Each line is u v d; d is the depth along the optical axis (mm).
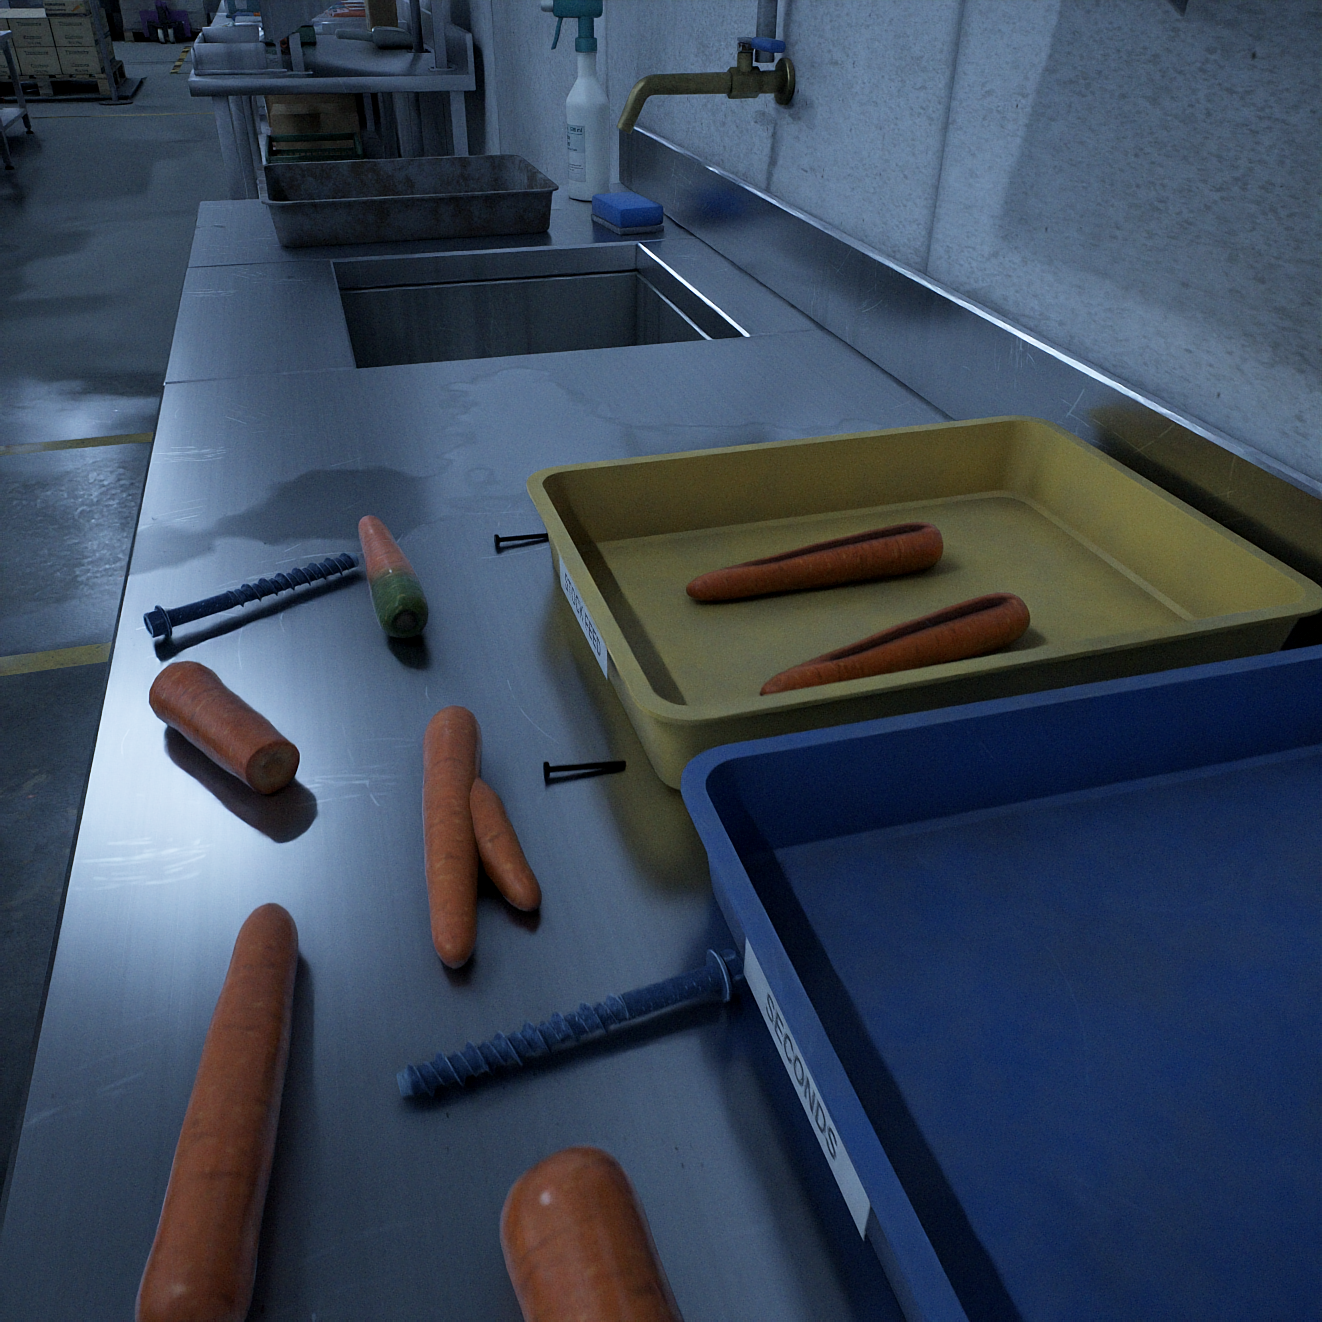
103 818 538
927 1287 298
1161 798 554
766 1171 389
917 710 564
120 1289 353
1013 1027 437
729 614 698
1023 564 758
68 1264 360
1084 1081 417
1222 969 463
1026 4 841
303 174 1687
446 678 642
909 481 824
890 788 519
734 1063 426
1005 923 483
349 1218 374
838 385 1063
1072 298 841
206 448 918
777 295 1323
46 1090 413
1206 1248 364
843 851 519
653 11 1658
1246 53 657
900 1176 384
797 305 1271
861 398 1035
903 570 734
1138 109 747
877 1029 436
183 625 687
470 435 948
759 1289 356
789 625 688
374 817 541
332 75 3009
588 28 1651
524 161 1716
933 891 499
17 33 8794
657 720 532
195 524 802
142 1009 444
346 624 690
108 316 4182
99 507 2821
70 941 473
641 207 1566
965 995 450
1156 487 731
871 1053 426
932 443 817
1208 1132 400
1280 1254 363
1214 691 550
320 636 678
